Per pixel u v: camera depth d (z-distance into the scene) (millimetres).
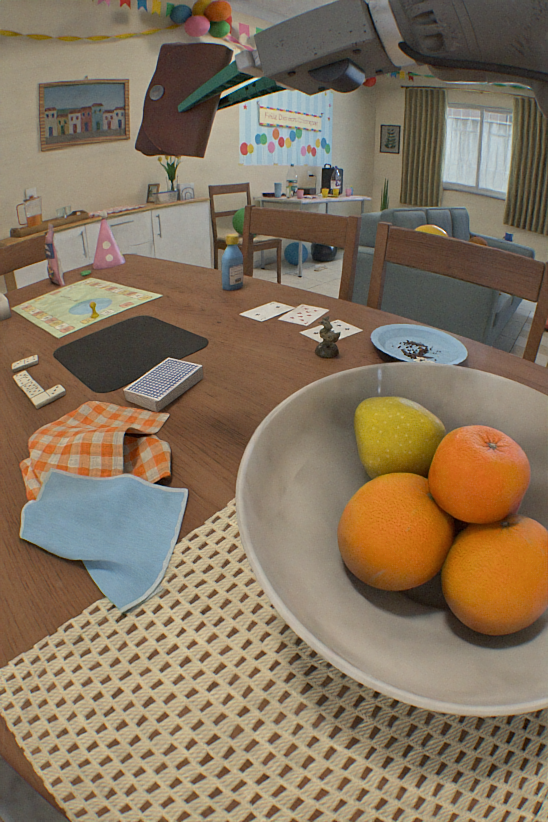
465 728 162
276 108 3129
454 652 182
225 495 335
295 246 3794
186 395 468
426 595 242
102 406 433
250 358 549
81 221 1941
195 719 174
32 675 176
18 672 174
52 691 170
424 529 203
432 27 142
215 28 2016
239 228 2967
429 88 3713
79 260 2034
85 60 1681
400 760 150
